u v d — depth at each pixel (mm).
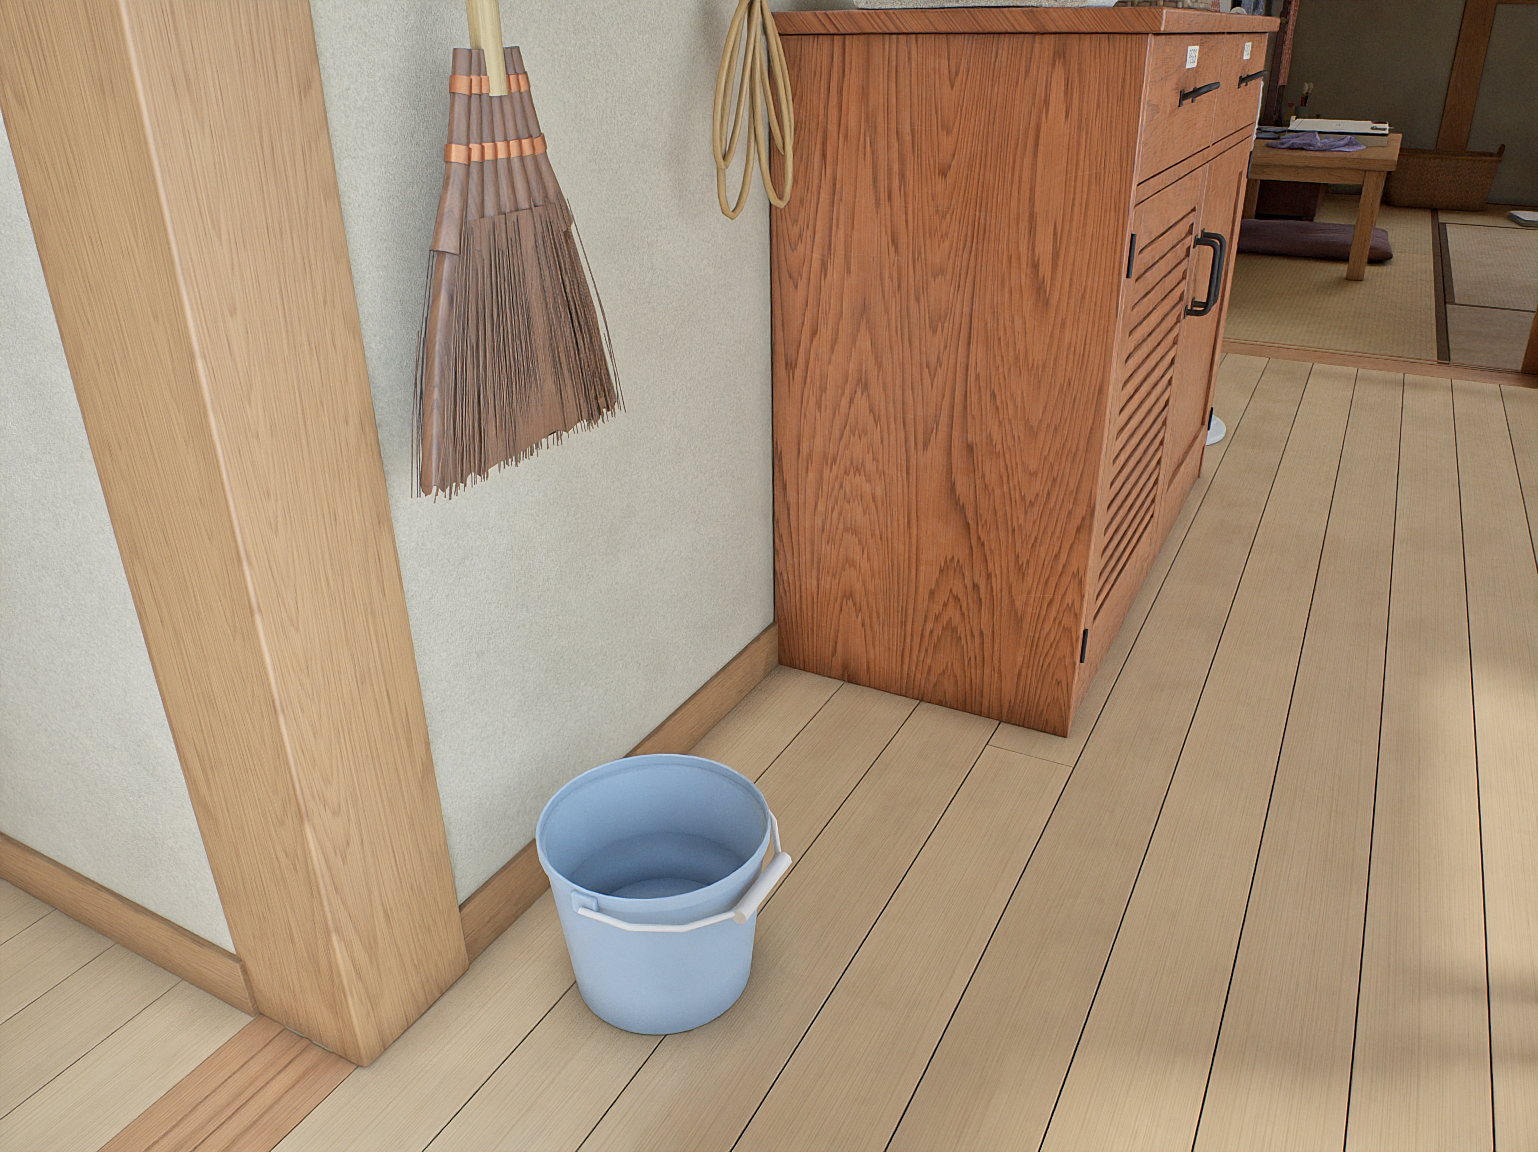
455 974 1067
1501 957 1077
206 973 1043
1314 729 1439
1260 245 4410
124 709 932
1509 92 5535
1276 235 4431
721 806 1095
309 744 850
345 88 776
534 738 1128
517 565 1051
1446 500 2125
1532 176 5625
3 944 1118
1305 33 5853
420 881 995
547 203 891
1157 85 1153
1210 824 1271
